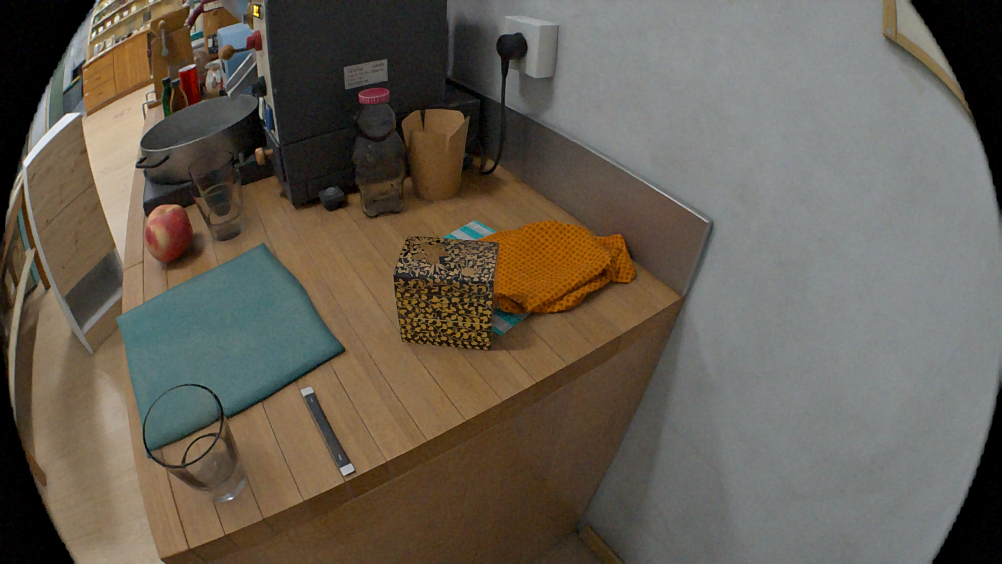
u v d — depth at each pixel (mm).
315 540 429
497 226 708
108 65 3898
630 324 571
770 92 411
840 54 321
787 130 414
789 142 417
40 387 1213
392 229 687
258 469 392
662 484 810
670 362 695
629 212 640
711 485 698
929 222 302
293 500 375
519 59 664
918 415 356
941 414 323
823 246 426
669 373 704
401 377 491
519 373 506
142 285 564
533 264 628
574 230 646
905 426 375
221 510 353
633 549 977
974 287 261
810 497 525
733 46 422
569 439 673
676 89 511
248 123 746
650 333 619
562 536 1143
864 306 401
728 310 571
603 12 543
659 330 633
